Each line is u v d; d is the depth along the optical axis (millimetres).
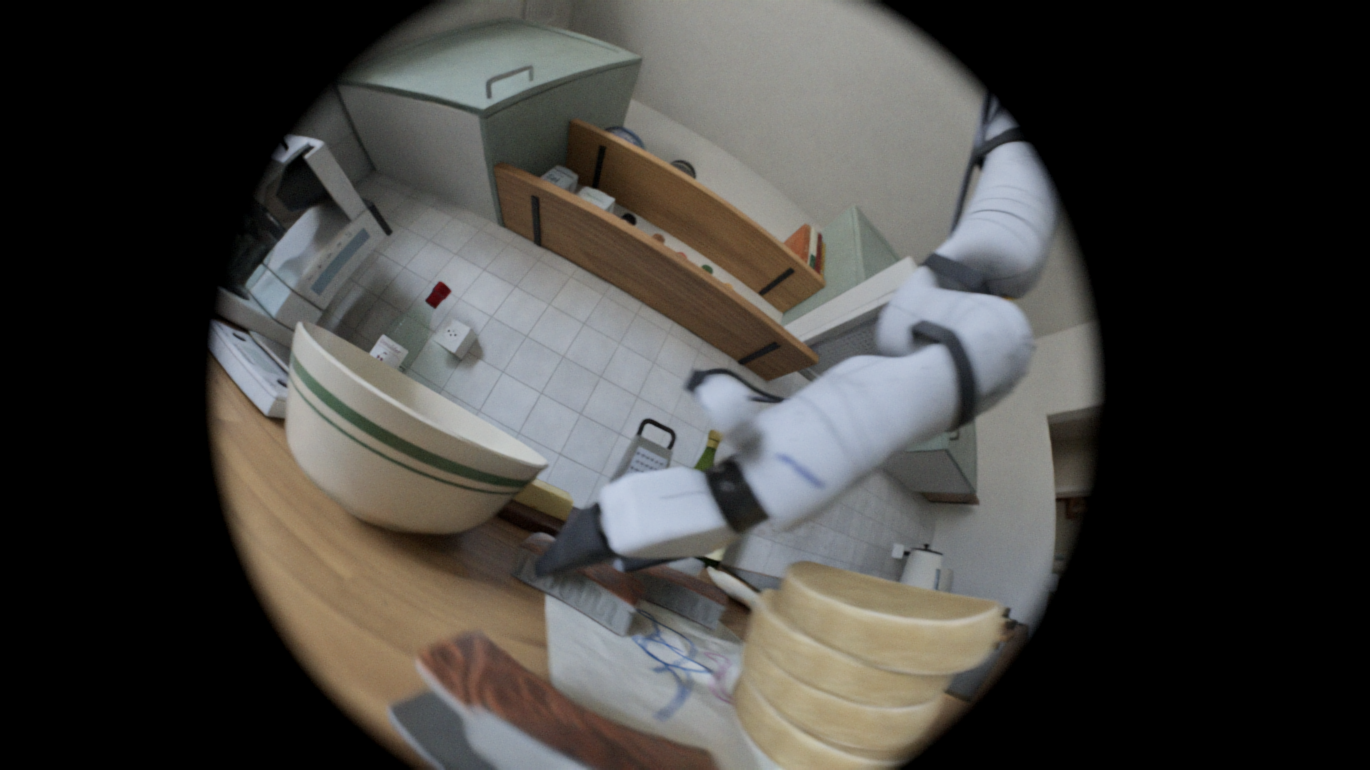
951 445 614
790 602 119
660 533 115
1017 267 79
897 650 62
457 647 58
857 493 831
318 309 280
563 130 524
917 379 103
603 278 648
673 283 568
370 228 311
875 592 98
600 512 137
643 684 113
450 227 537
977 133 89
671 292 598
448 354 491
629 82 582
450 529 143
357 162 408
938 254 120
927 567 556
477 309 530
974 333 85
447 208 542
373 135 347
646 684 114
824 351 693
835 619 89
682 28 582
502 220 566
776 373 708
